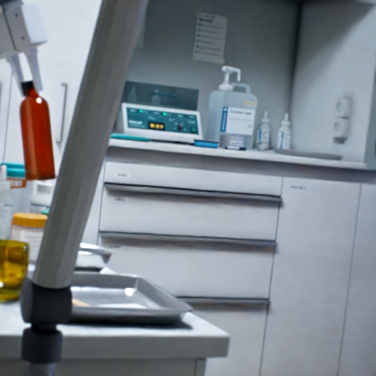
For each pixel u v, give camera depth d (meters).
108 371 1.366
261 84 4.433
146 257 3.608
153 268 3.624
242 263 3.779
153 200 3.594
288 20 4.455
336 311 3.986
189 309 1.424
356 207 3.971
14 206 2.155
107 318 1.389
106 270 1.862
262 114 4.453
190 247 3.678
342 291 3.988
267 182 3.786
